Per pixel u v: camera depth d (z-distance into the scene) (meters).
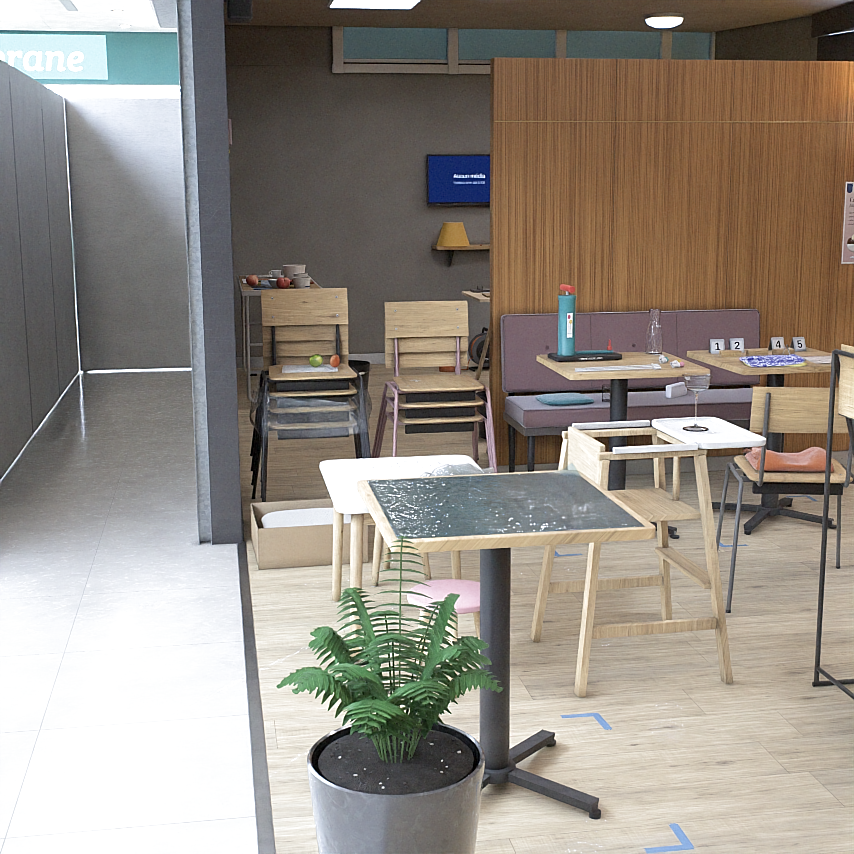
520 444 6.410
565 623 4.319
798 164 6.384
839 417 4.332
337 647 2.306
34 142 8.140
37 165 8.240
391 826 2.239
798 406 4.327
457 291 10.679
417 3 8.772
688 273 6.392
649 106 6.199
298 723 3.527
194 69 4.933
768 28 10.041
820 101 6.342
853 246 6.514
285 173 10.258
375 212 10.439
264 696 3.716
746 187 6.360
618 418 5.397
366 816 2.241
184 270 10.265
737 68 6.238
